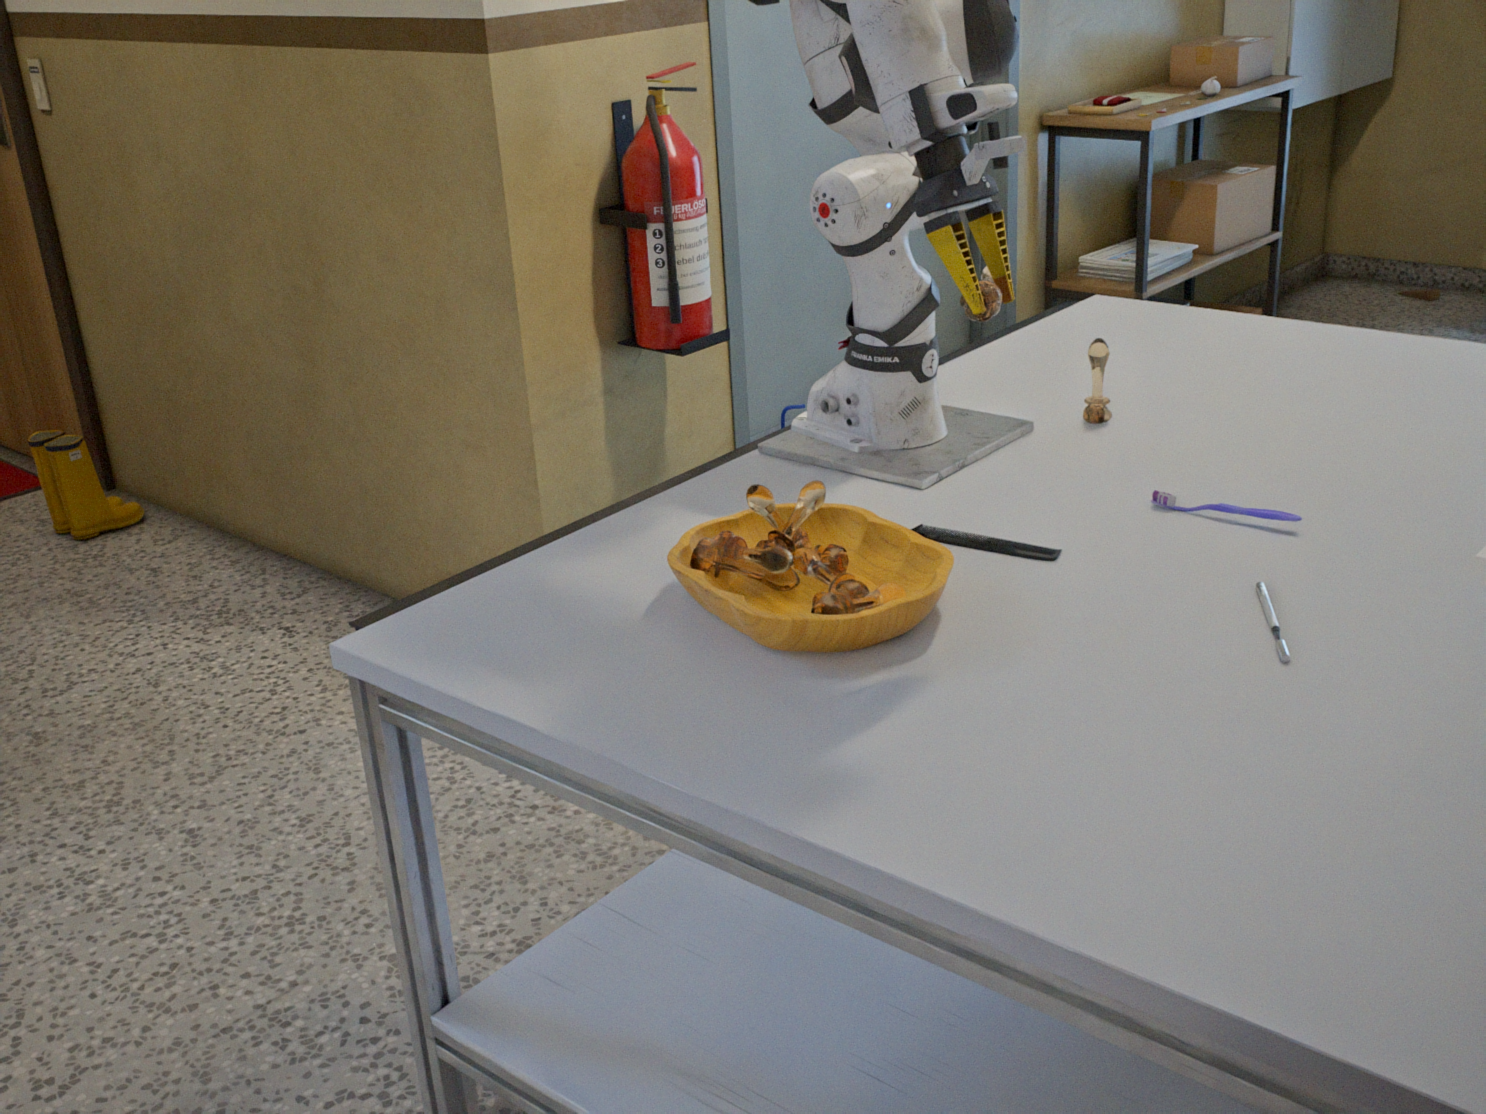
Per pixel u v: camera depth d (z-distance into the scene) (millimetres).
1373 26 5109
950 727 1464
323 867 2586
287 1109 2070
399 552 3496
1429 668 1517
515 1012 1862
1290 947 1143
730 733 1476
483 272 2970
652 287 3019
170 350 3891
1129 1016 1154
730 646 1644
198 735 3025
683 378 3323
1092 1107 1668
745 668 1596
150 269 3822
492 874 2541
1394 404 2235
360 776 2849
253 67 3248
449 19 2796
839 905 1323
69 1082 2141
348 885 2535
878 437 2133
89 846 2684
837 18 2001
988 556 1821
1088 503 1955
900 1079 1723
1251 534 1838
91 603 3639
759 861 1387
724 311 3374
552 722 1515
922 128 1537
